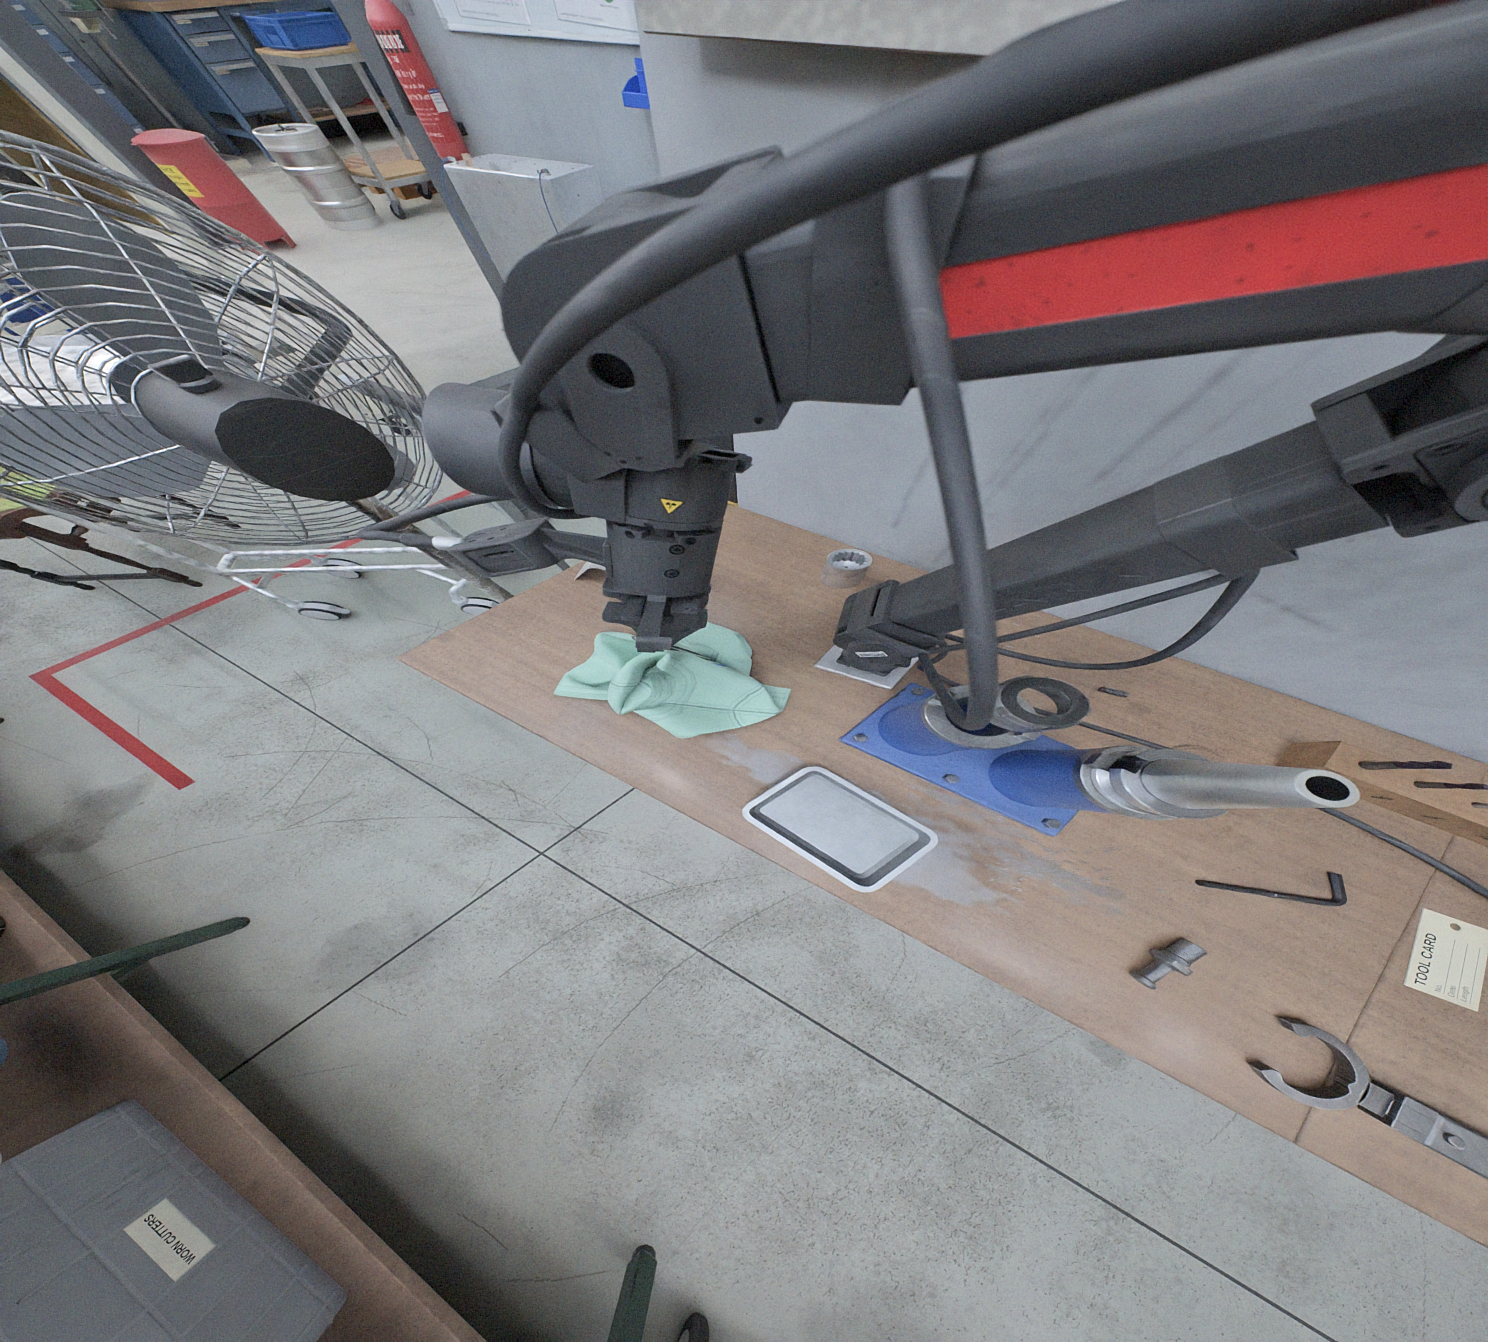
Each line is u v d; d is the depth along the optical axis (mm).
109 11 3171
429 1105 913
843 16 169
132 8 3294
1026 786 333
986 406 302
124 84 3642
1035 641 457
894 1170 860
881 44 171
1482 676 321
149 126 3843
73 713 1358
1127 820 370
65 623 1526
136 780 1254
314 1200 706
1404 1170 269
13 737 1322
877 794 383
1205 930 331
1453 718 367
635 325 108
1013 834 366
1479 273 81
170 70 3679
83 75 3288
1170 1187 845
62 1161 662
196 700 1375
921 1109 902
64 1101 767
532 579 1599
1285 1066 293
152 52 3580
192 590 1592
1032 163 76
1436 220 75
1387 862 353
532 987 1009
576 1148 880
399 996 1003
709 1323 771
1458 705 353
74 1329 537
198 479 418
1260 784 197
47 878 1131
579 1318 775
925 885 348
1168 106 70
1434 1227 816
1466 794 345
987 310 99
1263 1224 820
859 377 117
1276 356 215
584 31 1212
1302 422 234
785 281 98
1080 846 361
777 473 471
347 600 1562
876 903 342
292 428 356
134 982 1022
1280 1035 301
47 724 1341
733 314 104
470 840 1165
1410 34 64
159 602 1567
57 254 301
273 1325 601
